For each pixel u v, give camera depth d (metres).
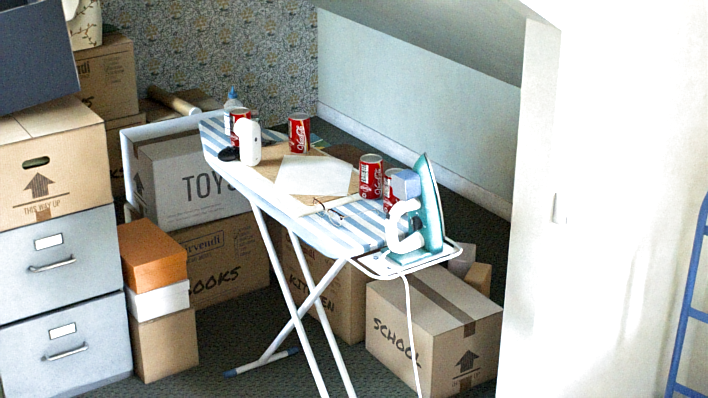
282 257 4.127
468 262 3.811
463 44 3.691
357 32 5.271
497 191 4.643
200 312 3.915
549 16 2.228
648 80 2.515
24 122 3.046
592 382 2.888
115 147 4.741
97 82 4.562
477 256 4.318
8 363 3.199
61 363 3.315
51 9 3.009
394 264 2.573
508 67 3.705
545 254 2.535
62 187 3.051
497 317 3.403
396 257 2.578
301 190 2.909
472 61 4.197
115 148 4.743
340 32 5.407
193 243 3.797
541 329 2.646
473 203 4.782
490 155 4.619
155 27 5.033
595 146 2.489
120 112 4.683
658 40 2.480
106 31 4.714
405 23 3.991
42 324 3.219
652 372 3.067
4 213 2.974
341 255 2.595
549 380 2.758
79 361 3.354
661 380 3.120
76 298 3.257
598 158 2.514
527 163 2.488
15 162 2.933
